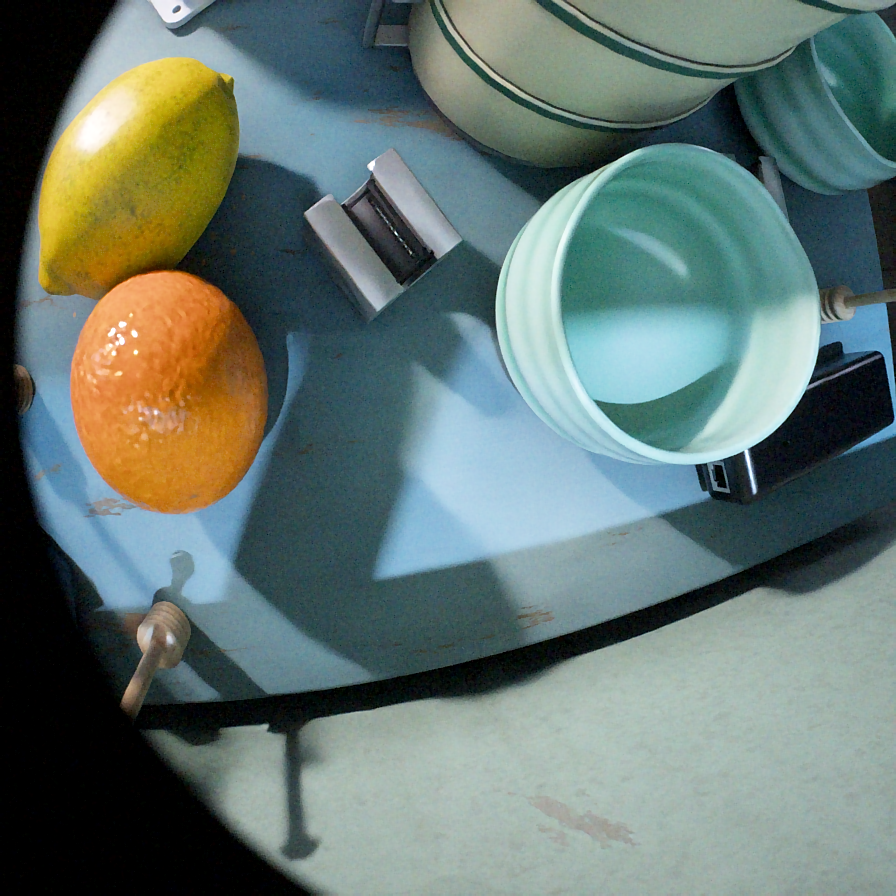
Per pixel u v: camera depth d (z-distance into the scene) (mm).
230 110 141
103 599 127
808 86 257
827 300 323
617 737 187
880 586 292
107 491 138
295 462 189
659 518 276
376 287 183
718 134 314
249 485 177
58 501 121
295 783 134
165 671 139
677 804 144
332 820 119
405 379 217
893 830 112
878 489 371
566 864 115
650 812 140
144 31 143
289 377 190
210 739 144
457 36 172
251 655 165
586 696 220
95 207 99
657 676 234
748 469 259
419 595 210
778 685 213
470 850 118
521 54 167
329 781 141
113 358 99
